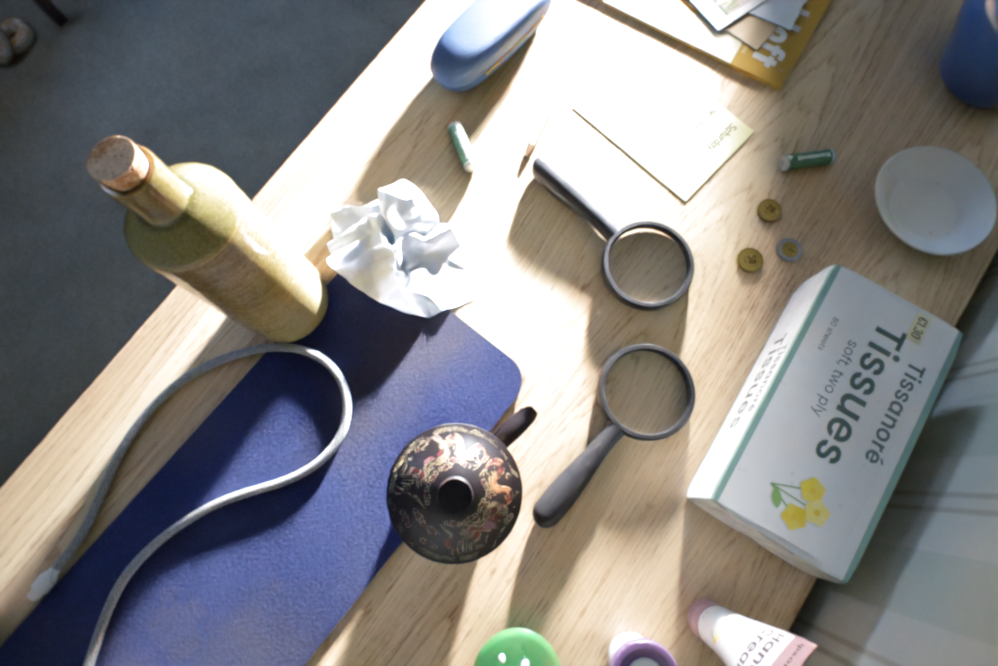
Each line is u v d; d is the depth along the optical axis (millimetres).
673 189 529
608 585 453
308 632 444
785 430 418
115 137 297
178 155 1383
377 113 551
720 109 548
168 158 1381
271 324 447
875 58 560
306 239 522
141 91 1424
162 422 485
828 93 552
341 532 460
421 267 508
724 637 380
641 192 530
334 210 516
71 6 1484
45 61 1446
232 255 355
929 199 517
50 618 447
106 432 484
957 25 508
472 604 451
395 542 458
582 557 458
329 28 1462
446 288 509
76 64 1444
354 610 450
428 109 552
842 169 533
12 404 1248
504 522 343
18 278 1314
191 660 440
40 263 1322
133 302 1299
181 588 452
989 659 308
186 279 354
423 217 509
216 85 1426
